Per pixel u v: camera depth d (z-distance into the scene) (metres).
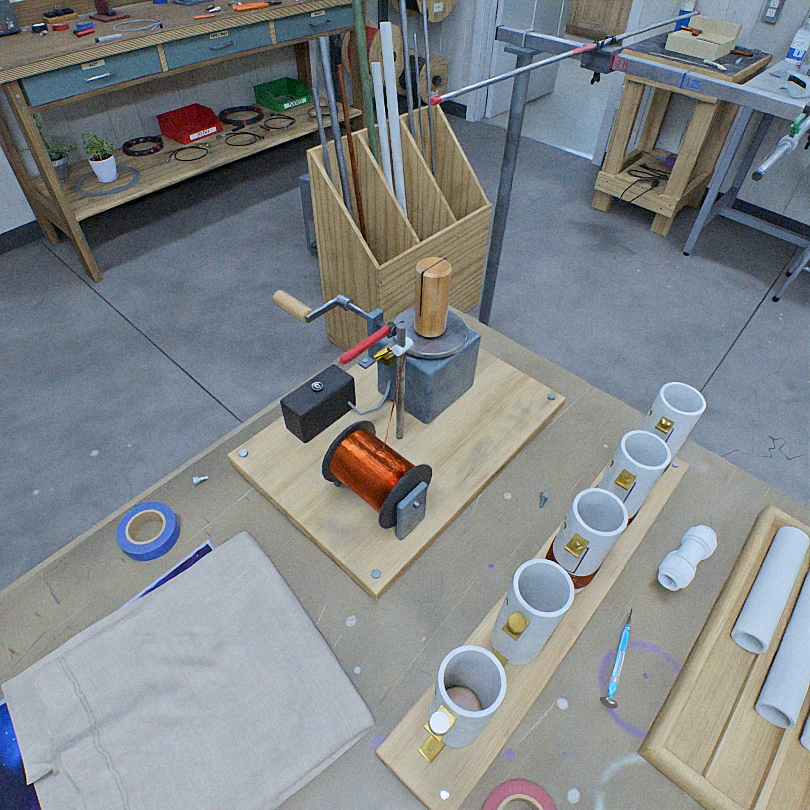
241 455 0.637
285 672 0.485
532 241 2.647
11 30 1.970
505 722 0.455
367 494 0.535
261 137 2.669
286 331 2.139
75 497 1.595
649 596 0.552
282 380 1.953
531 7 3.497
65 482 1.630
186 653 0.493
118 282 2.348
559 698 0.485
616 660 0.501
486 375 0.744
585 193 3.024
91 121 2.503
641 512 0.601
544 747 0.457
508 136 1.212
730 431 1.832
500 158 3.318
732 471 0.664
